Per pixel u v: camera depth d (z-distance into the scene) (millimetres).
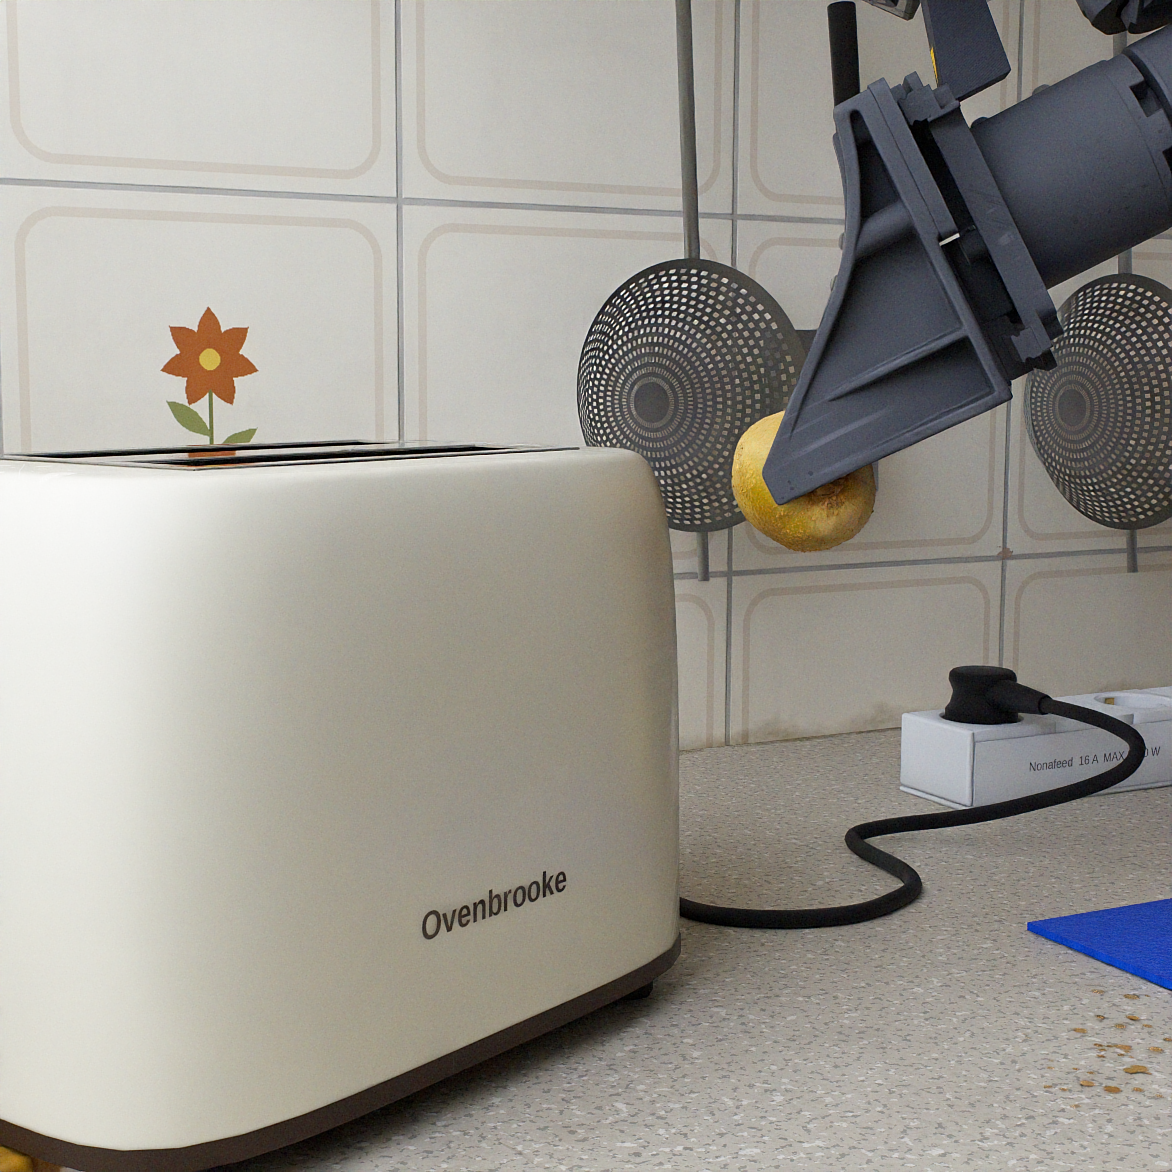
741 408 1044
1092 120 557
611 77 983
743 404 996
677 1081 567
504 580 540
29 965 474
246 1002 474
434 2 932
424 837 518
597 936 587
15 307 854
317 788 485
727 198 1024
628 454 606
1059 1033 609
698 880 786
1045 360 570
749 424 994
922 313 561
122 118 867
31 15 843
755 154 1030
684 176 939
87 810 460
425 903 520
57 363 866
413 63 931
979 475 1128
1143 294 1098
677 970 670
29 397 861
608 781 586
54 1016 470
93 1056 466
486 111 952
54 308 862
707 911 723
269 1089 481
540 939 563
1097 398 1132
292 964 483
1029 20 1108
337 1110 498
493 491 539
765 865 810
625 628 590
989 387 561
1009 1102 552
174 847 460
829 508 585
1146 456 1190
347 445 662
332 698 487
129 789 457
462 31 941
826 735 1094
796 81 1037
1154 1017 624
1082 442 1126
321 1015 491
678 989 650
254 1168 504
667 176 1005
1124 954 678
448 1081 566
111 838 459
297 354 919
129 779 457
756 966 675
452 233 951
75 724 459
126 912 460
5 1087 484
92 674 457
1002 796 913
